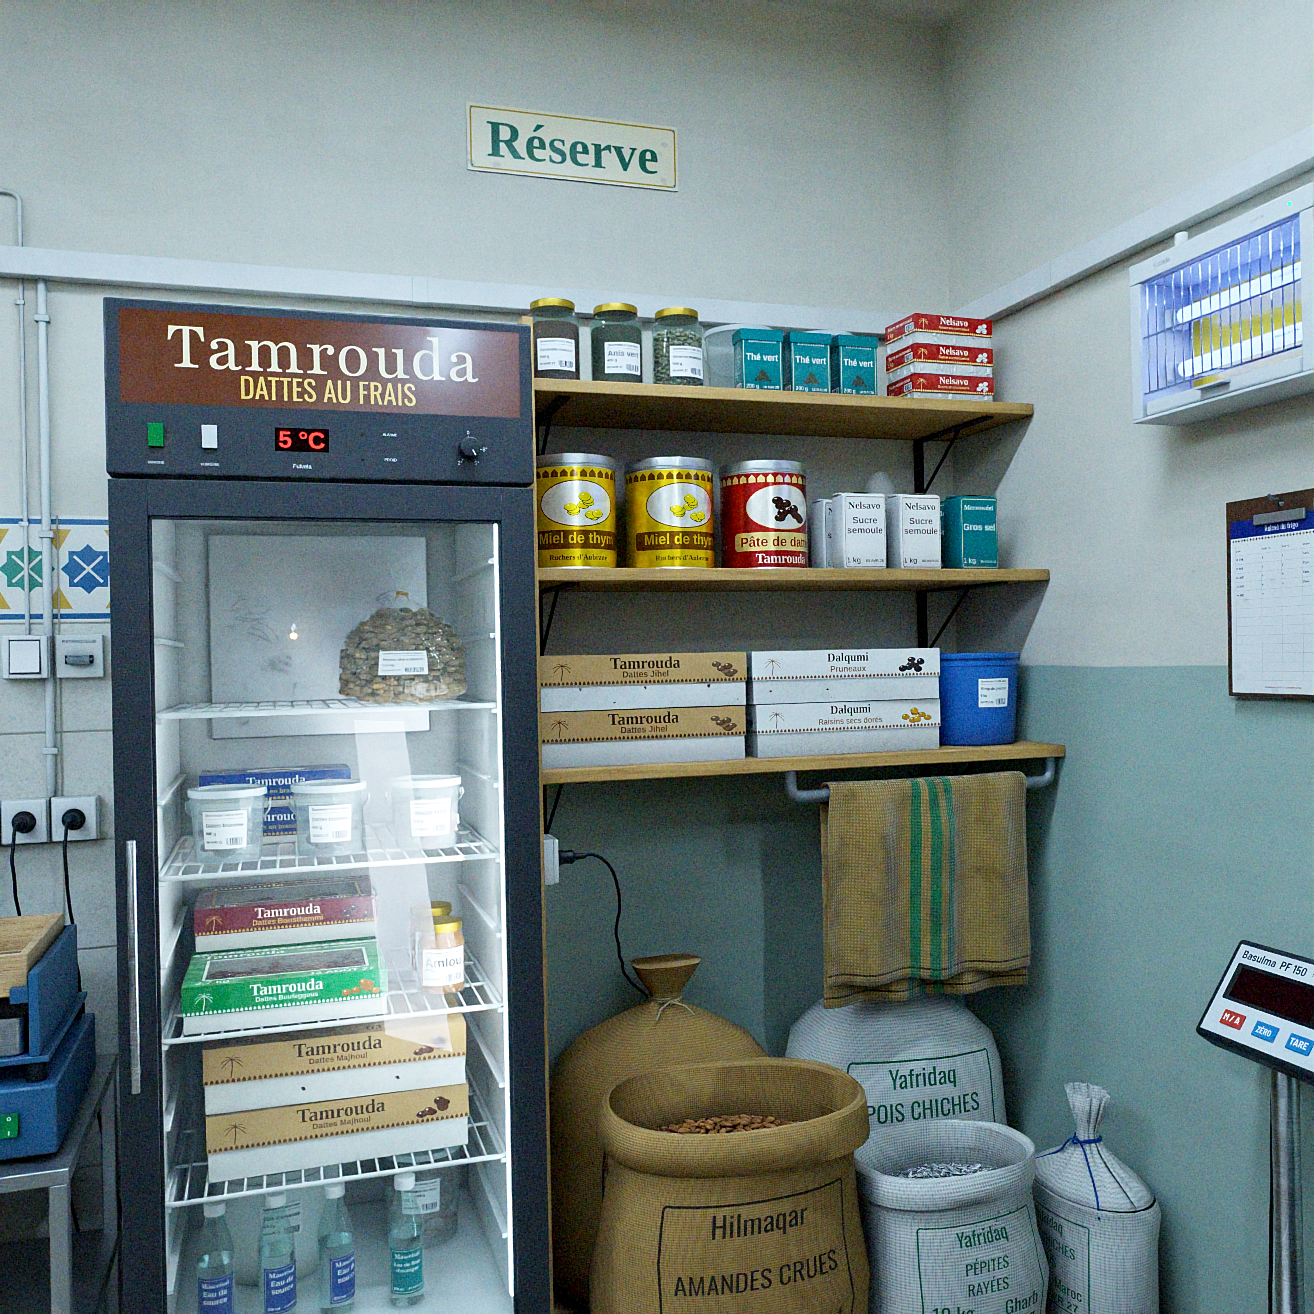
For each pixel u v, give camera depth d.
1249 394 1.808
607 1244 1.863
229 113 2.295
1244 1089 1.961
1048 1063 2.466
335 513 1.713
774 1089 2.117
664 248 2.562
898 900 2.285
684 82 2.580
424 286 2.368
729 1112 2.112
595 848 2.502
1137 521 2.179
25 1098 1.681
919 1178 1.952
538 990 1.796
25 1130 1.681
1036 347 2.460
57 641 2.172
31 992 1.694
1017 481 2.531
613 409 2.324
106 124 2.228
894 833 2.267
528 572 1.798
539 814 1.799
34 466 2.185
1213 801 2.014
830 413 2.408
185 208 2.268
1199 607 2.037
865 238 2.710
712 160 2.598
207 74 2.283
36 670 2.143
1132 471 2.190
